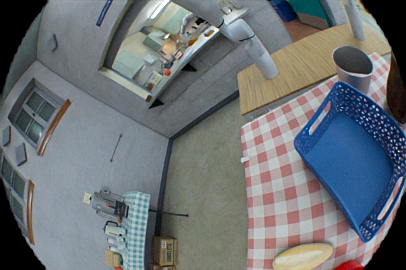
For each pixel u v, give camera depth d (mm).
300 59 452
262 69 537
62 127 1156
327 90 260
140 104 1958
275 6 1360
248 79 701
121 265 743
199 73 1522
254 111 596
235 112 1692
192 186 1672
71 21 493
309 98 309
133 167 1931
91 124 1598
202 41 1070
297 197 239
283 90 484
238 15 717
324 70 335
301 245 152
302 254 129
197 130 2210
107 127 1817
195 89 1731
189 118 2225
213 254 944
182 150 2293
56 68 991
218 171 1464
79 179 1176
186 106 1999
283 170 301
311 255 114
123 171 1773
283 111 373
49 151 880
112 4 610
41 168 682
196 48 1070
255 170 367
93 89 1600
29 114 639
